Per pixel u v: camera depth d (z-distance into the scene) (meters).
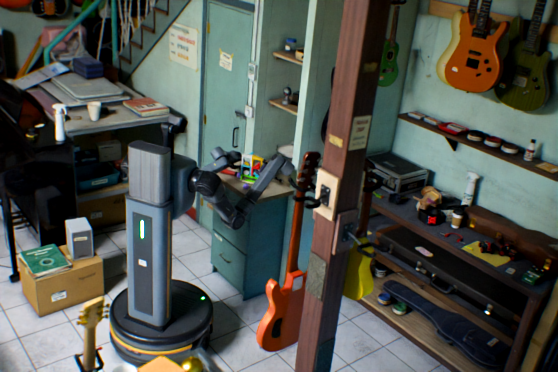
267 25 3.676
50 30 5.387
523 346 3.049
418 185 3.845
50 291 3.597
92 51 5.853
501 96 3.277
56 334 3.500
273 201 3.741
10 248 3.805
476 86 3.186
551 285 2.967
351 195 2.147
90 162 4.516
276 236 3.893
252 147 4.006
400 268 3.588
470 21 3.155
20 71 5.596
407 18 3.728
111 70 4.927
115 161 4.490
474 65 3.153
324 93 3.539
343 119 2.007
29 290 3.661
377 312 3.845
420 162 4.000
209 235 4.691
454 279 3.372
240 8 3.773
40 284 3.532
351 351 3.588
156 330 3.210
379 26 1.885
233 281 3.973
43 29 5.455
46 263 3.624
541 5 2.992
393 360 3.546
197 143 4.593
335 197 2.101
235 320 3.760
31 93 4.525
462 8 3.388
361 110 1.993
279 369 3.395
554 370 3.055
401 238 3.736
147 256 3.041
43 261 3.640
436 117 3.819
